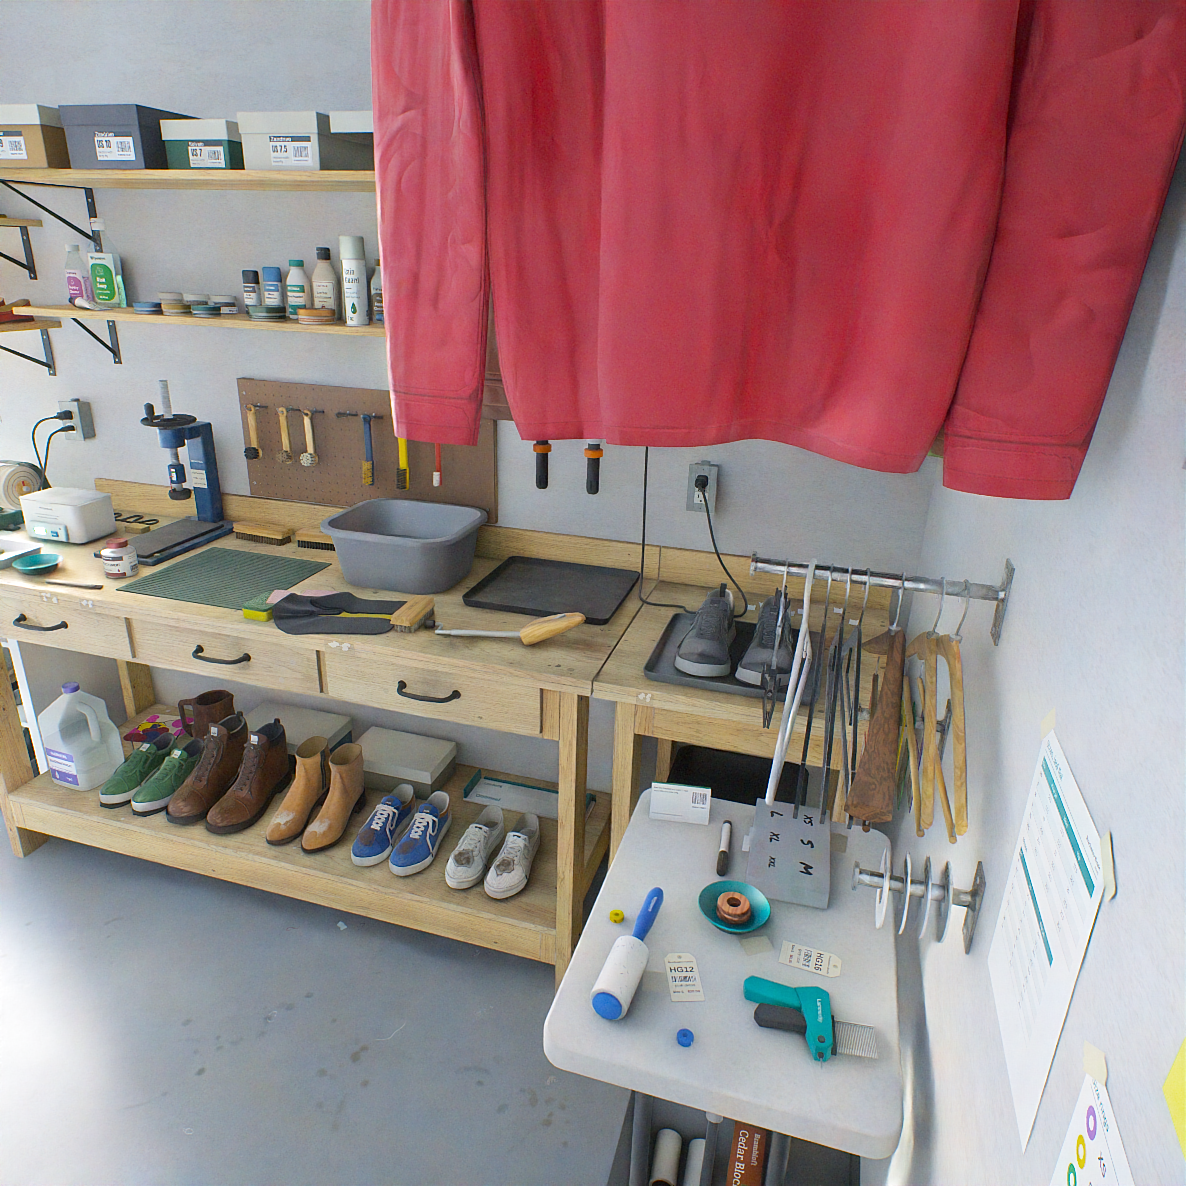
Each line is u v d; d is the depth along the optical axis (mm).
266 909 2307
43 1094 1790
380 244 801
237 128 1843
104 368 2489
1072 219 620
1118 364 713
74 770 2383
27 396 2607
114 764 2474
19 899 2314
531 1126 1757
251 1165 1665
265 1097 1799
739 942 1255
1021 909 772
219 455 2478
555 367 781
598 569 2217
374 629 1847
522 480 2231
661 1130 1706
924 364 664
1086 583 718
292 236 2179
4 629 2141
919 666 1742
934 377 668
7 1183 1620
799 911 1318
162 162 1902
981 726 1059
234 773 2438
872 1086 1042
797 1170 1688
